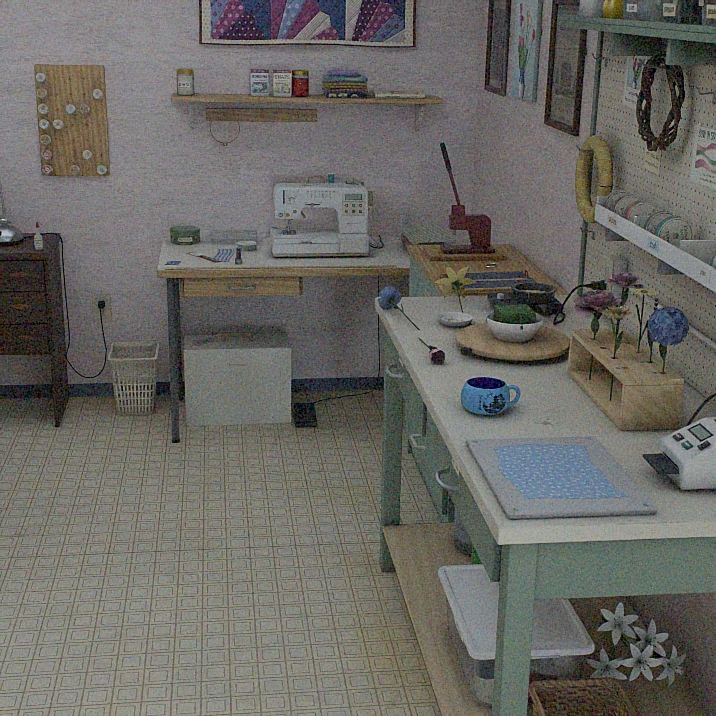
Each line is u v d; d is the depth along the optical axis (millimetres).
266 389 4944
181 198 5059
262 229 5144
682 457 2179
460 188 5198
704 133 2673
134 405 5030
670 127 2770
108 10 4788
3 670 3170
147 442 4761
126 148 4965
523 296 3380
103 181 4995
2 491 4279
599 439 2433
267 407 4970
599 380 2768
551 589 2120
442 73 5033
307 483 4394
